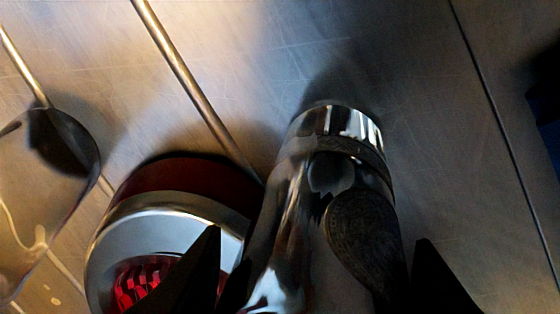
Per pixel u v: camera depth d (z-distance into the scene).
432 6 0.153
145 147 0.178
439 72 0.161
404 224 0.184
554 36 0.151
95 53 0.165
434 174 0.175
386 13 0.155
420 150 0.172
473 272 0.192
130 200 0.157
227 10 0.157
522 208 0.179
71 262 0.205
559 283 0.189
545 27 0.150
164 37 0.161
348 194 0.118
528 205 0.179
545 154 0.166
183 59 0.164
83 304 0.216
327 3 0.155
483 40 0.152
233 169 0.173
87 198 0.189
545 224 0.177
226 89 0.167
